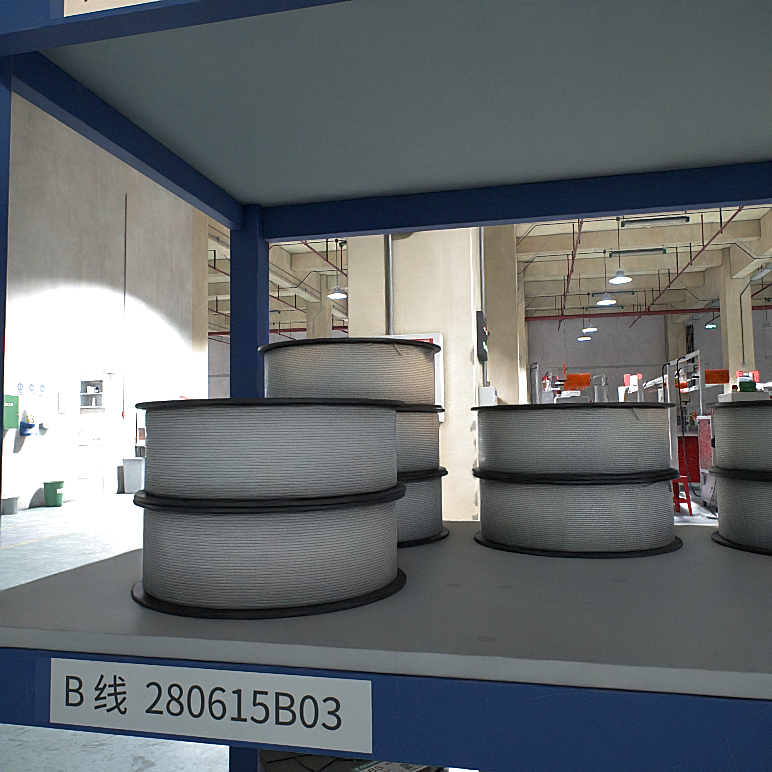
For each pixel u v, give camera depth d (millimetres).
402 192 846
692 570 527
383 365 657
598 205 798
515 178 803
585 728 323
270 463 421
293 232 883
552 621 395
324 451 432
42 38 431
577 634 370
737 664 321
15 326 9586
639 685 320
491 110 629
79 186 11033
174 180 714
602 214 807
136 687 375
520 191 820
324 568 428
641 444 604
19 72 500
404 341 663
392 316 3792
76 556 5940
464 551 620
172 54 528
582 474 596
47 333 10211
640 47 527
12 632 398
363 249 3873
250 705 360
